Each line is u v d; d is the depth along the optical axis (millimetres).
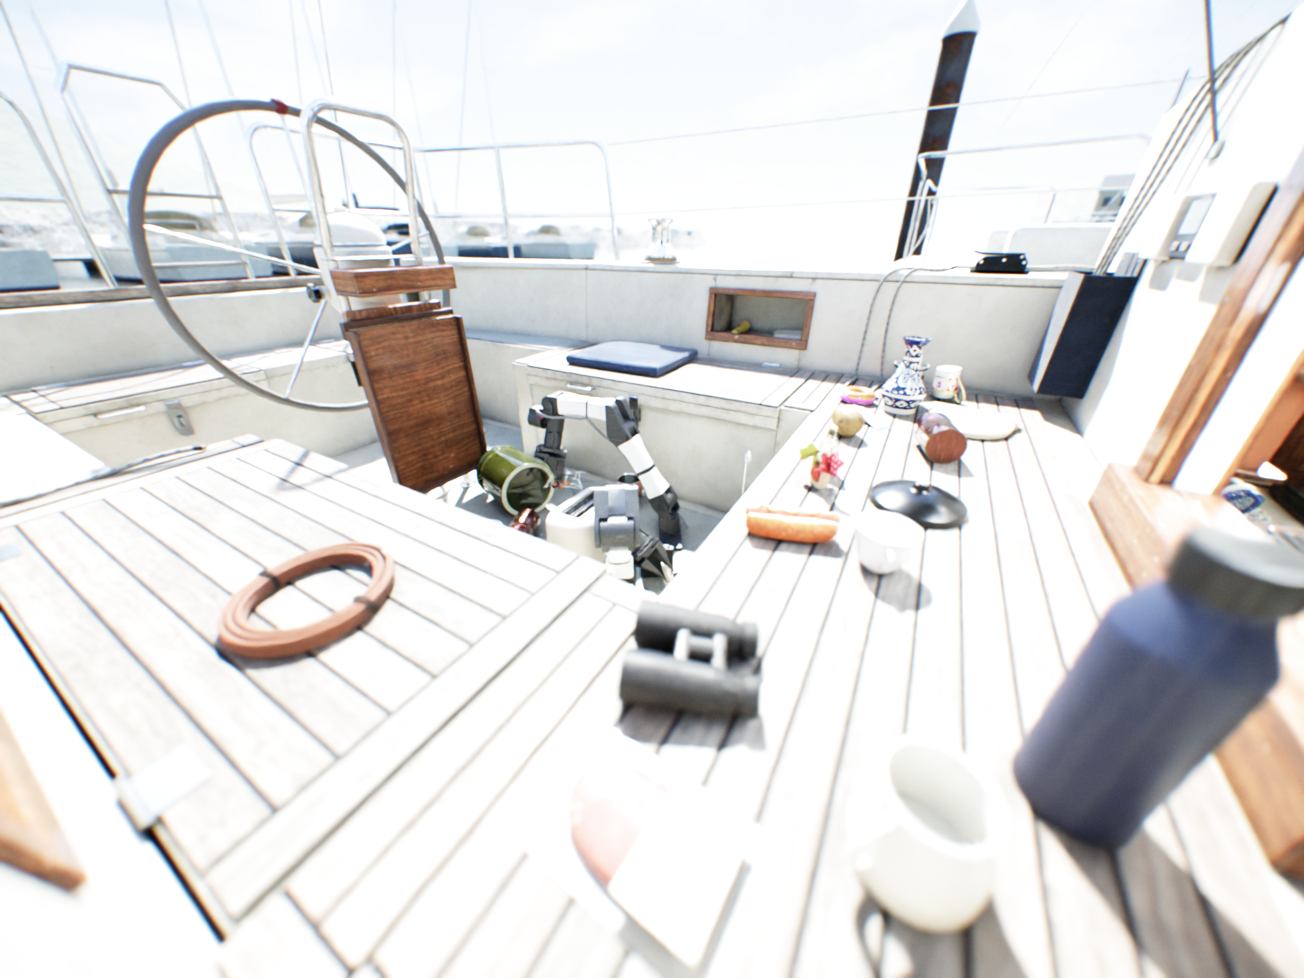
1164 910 340
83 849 355
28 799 319
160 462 1014
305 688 506
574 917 336
